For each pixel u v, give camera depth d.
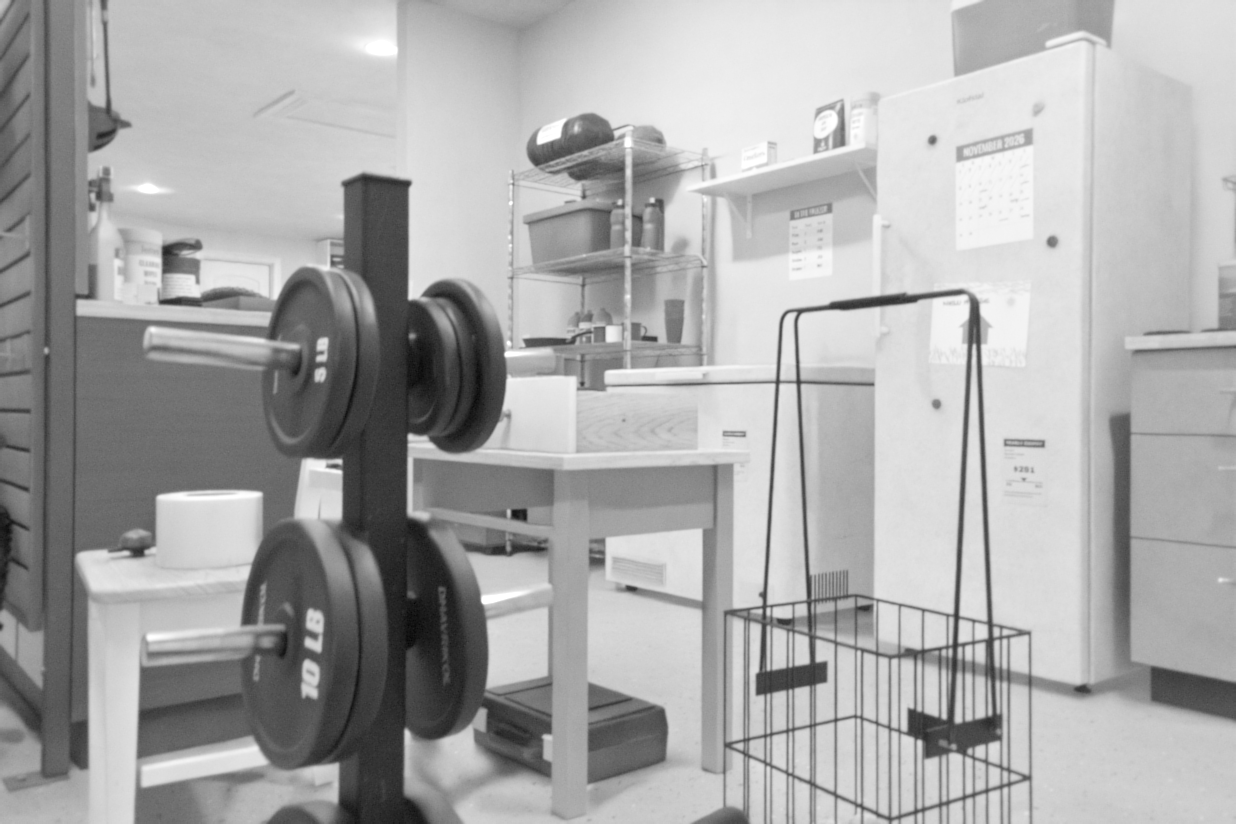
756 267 4.201
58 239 1.926
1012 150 2.597
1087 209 2.477
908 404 2.832
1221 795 1.886
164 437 2.041
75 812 1.769
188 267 2.762
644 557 3.732
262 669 0.884
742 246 4.265
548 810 1.770
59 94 1.928
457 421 0.907
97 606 1.642
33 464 1.940
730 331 4.316
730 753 1.970
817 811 1.776
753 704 2.411
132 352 2.004
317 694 0.792
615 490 1.802
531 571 4.359
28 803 1.811
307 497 1.871
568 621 1.726
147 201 10.393
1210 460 2.322
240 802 1.807
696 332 4.481
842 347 3.851
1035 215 2.548
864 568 3.444
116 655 1.393
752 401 3.312
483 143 5.452
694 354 4.437
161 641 0.781
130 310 1.998
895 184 2.872
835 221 3.882
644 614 3.457
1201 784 1.939
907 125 2.843
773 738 2.164
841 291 3.857
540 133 4.577
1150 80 2.676
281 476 2.188
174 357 0.788
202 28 5.653
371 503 0.874
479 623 0.851
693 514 1.921
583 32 5.145
